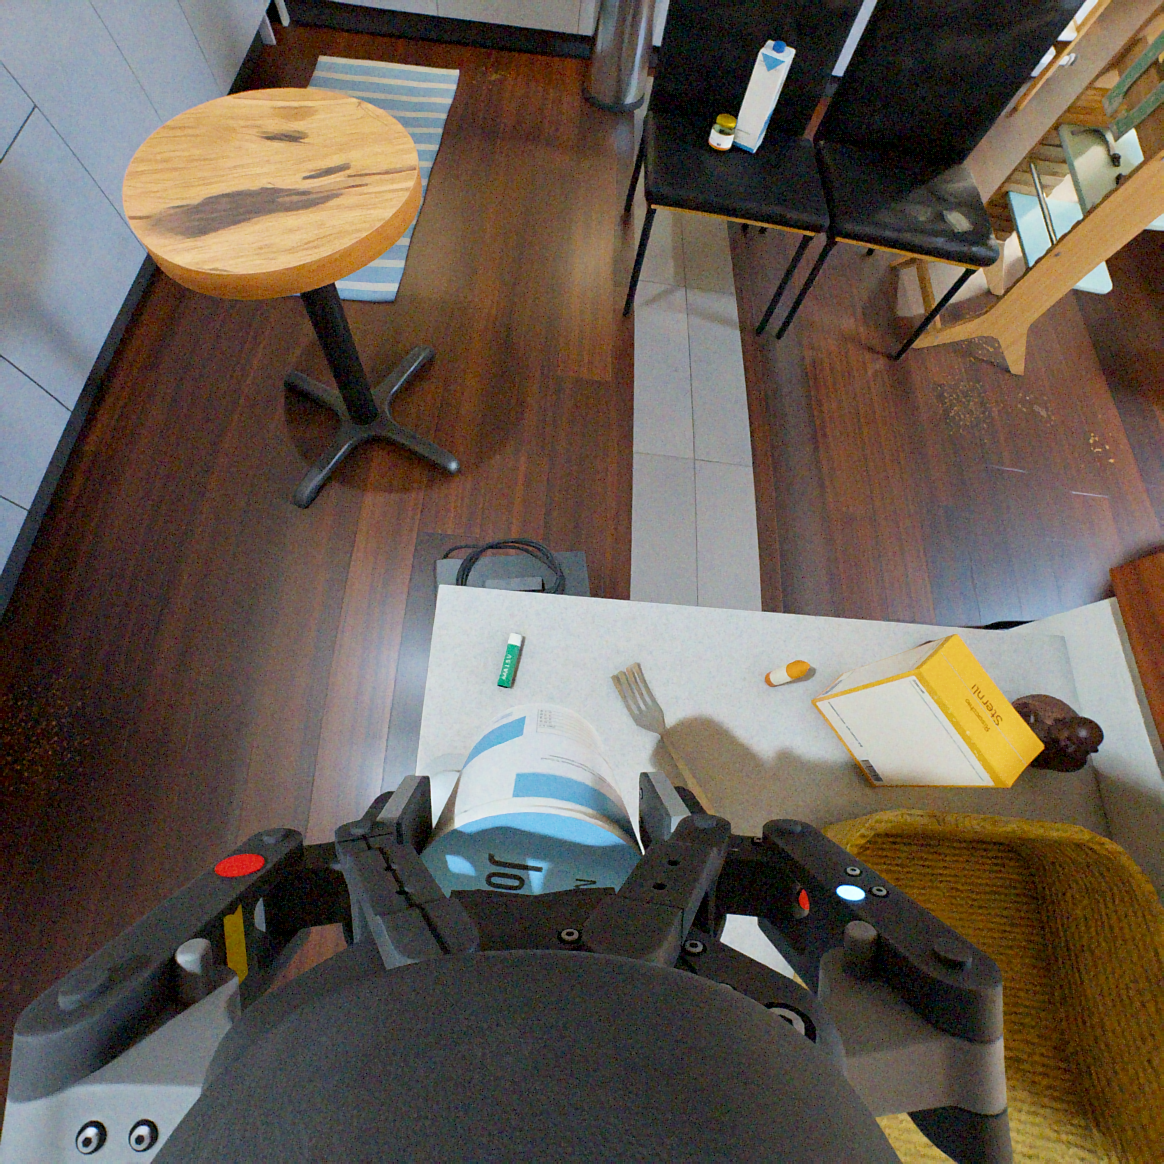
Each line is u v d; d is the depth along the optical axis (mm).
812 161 1420
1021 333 1690
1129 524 1684
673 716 459
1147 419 1849
